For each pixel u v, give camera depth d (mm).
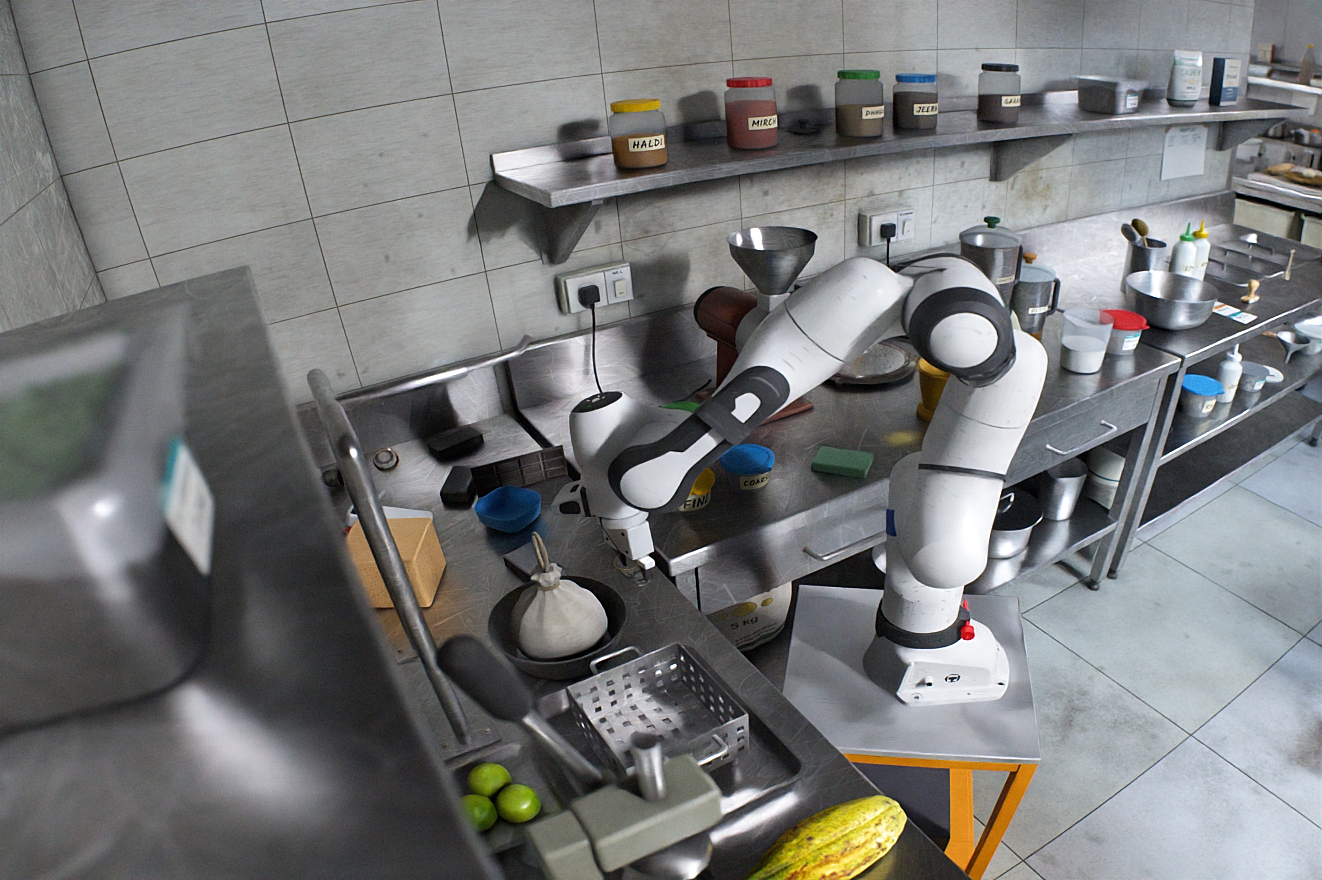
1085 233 2444
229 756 232
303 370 1565
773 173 1844
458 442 1652
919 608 1105
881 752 1108
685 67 1615
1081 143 2280
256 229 1391
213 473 391
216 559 326
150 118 1206
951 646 1150
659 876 558
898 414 1672
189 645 260
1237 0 2324
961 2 1832
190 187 1297
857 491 1444
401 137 1432
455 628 1198
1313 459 2744
